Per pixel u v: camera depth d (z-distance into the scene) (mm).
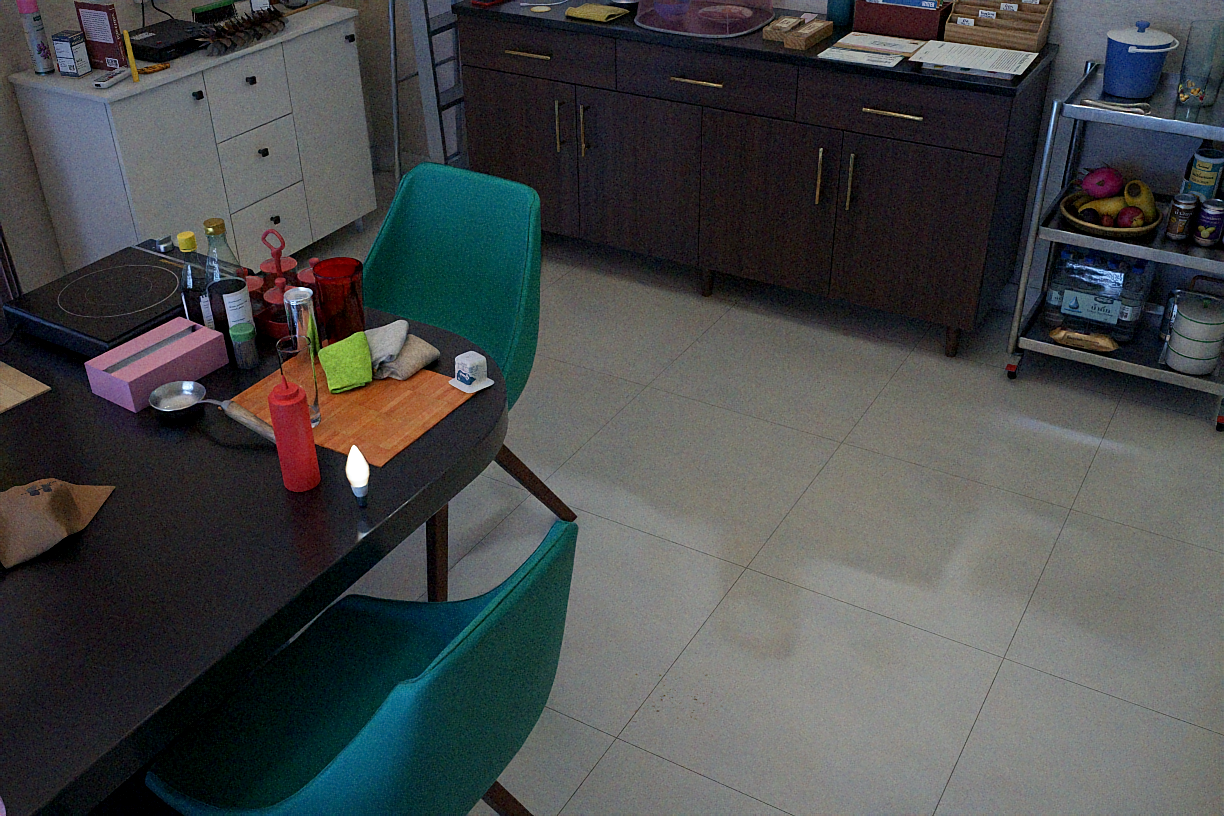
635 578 2826
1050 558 2865
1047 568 2835
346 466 1780
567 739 2418
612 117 3807
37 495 1743
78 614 1632
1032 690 2511
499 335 2733
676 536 2955
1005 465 3185
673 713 2472
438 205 2722
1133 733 2409
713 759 2370
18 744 1441
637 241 3984
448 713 1447
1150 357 3417
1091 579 2800
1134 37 3155
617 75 3725
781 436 3315
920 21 3476
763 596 2767
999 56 3280
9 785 1389
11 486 1882
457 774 1544
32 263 3755
